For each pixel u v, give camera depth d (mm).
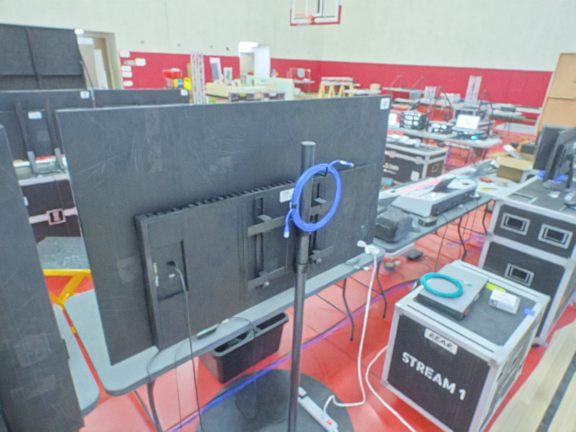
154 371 1480
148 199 1120
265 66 20192
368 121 1735
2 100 2924
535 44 14455
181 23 16111
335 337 2755
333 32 21350
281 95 10318
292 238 1455
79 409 988
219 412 2127
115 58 15116
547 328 2515
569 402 2310
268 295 1561
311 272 1717
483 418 1806
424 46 17669
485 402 1715
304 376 2394
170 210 1182
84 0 13499
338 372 2447
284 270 1496
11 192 738
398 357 2049
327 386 2330
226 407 2159
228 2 17269
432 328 1832
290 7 19718
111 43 15038
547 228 2378
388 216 2638
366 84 20495
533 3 14190
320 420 2079
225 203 1259
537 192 2691
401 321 1970
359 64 20514
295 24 10745
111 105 3487
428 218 2948
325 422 2063
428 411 1985
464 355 1738
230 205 1276
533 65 14668
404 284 3458
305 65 21657
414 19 17708
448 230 4636
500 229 2585
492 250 2662
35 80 10034
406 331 1962
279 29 19686
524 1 14382
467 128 6677
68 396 956
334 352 2613
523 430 2117
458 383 1801
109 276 1112
